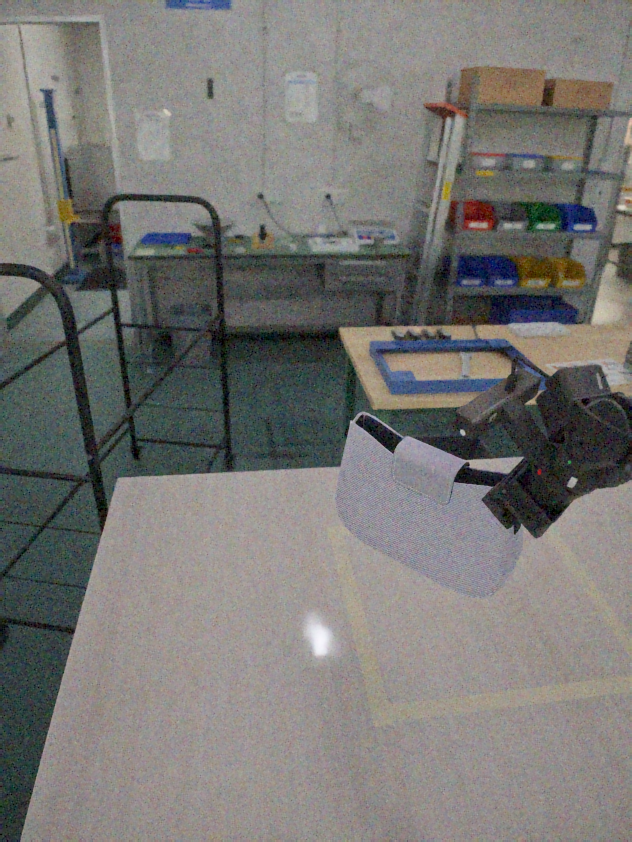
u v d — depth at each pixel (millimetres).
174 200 2339
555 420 618
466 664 1059
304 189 4059
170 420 3368
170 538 1353
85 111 6998
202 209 4041
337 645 1093
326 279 3792
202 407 3520
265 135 3850
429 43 3718
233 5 3497
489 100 3526
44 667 1866
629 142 3685
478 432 643
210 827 801
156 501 1478
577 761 895
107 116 7055
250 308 4411
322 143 3933
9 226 4640
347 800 840
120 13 3444
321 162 3989
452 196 4197
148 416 3405
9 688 1790
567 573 1276
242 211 4079
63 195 5604
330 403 3605
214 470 2920
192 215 4051
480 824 811
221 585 1224
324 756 900
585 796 845
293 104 3798
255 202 4061
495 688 1014
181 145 3835
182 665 1044
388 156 4020
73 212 6303
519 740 927
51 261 5691
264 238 3796
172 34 3531
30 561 2304
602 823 810
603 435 527
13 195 4732
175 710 964
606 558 1321
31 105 5113
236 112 3782
